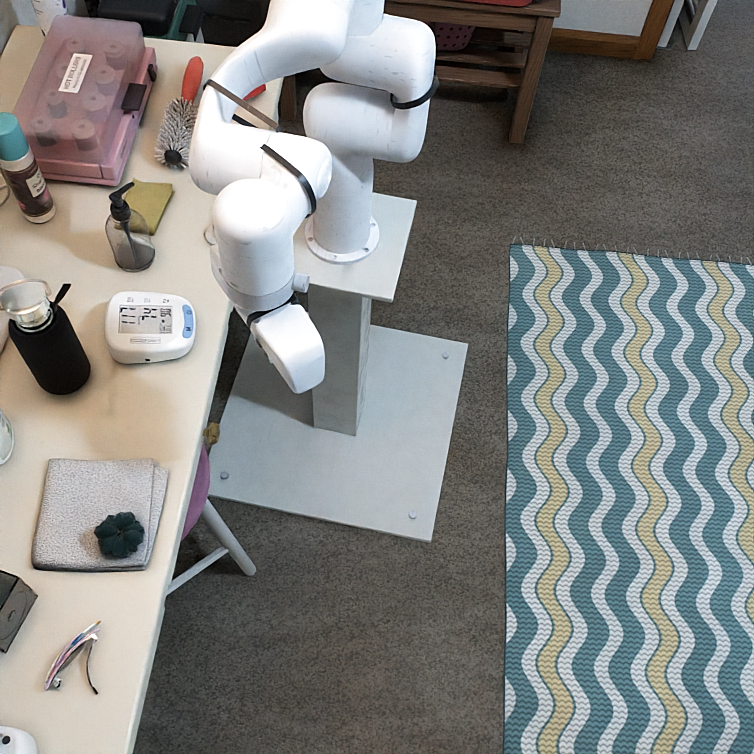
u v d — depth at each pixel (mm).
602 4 2613
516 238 2368
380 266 1462
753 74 2742
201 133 869
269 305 922
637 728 1746
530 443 2055
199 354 1272
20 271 1332
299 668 1779
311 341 935
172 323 1251
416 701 1756
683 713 1764
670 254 2364
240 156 864
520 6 2147
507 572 1897
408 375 2123
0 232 1367
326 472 1985
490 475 2013
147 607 1085
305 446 2015
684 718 1760
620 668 1804
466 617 1846
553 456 2040
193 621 1817
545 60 2732
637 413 2108
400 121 1199
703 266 2343
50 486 1144
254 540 1910
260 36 877
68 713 1020
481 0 2124
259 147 865
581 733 1737
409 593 1866
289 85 2442
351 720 1733
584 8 2631
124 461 1167
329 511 1938
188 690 1748
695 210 2447
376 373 2122
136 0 1801
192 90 1490
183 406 1228
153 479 1160
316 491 1961
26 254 1348
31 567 1104
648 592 1887
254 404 2064
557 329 2221
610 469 2030
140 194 1401
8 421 1179
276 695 1750
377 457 2009
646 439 2074
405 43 1130
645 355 2193
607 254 2349
